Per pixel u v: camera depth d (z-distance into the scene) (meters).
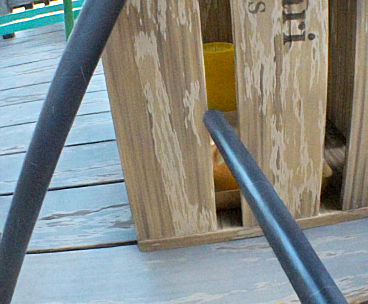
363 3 0.340
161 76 0.358
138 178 0.404
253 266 0.415
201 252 0.443
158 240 0.443
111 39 0.338
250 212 0.437
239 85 0.369
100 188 0.576
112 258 0.445
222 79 0.675
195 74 0.360
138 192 0.412
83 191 0.572
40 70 1.194
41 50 1.455
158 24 0.336
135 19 0.332
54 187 0.588
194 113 0.378
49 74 1.135
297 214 0.445
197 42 0.347
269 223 0.157
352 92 0.383
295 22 0.345
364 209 0.453
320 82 0.374
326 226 0.457
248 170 0.189
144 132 0.382
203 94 0.370
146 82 0.359
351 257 0.408
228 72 0.674
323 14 0.343
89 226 0.500
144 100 0.367
